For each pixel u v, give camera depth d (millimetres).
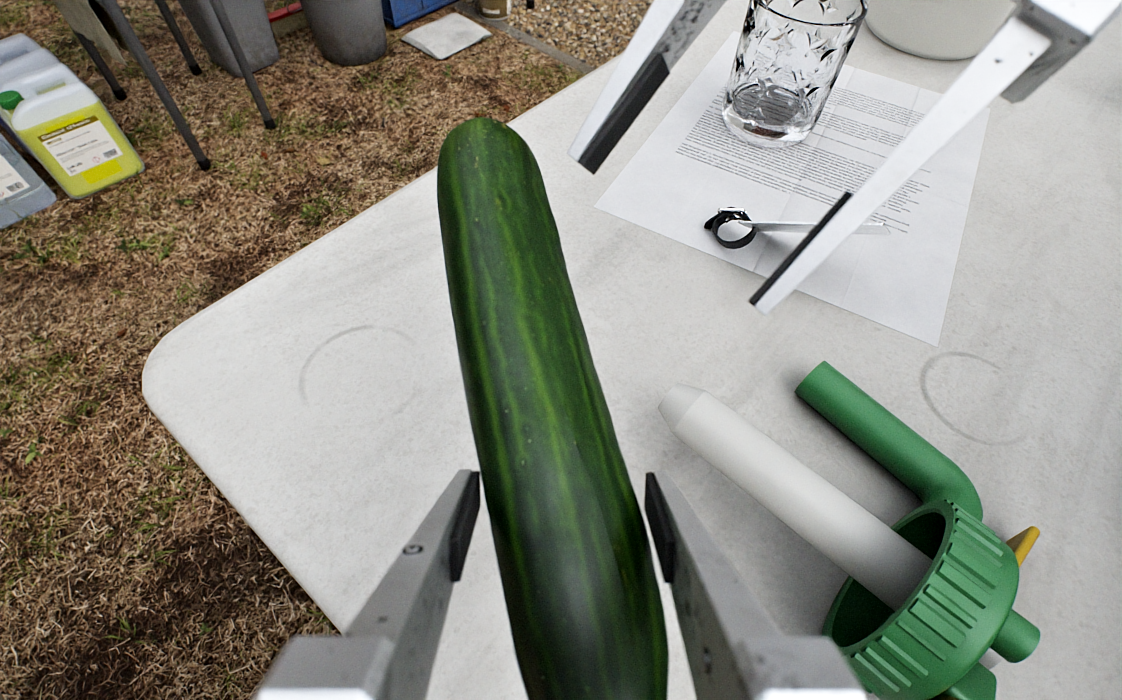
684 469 309
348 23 1719
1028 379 352
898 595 234
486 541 283
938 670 200
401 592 93
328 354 340
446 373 337
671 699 248
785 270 131
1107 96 540
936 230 424
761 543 288
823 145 477
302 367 335
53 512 1006
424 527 117
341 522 285
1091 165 478
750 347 357
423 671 98
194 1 1573
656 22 134
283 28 1909
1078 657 265
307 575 271
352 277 375
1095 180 467
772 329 366
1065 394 347
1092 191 459
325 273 376
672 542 121
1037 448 325
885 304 381
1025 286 396
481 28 1979
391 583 96
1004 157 479
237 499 290
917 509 260
